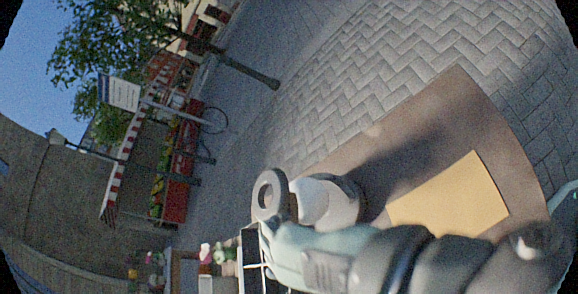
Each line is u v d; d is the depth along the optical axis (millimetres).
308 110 1942
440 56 958
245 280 554
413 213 293
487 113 223
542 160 397
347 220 360
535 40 384
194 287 3399
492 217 182
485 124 224
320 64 2002
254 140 2756
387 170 362
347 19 1834
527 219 132
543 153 393
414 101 347
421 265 59
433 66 994
